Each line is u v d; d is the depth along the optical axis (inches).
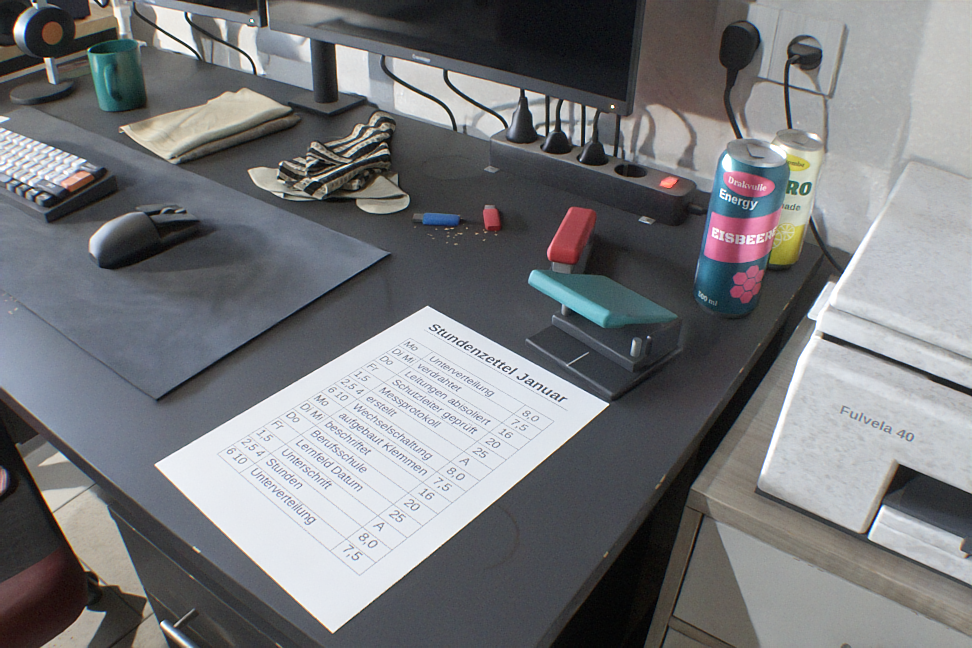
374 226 35.66
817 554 23.66
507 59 34.09
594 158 38.27
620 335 27.93
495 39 33.95
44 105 48.18
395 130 44.85
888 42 30.82
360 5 37.33
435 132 44.74
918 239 24.77
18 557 31.95
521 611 19.74
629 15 29.92
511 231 35.65
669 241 35.41
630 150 40.55
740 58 33.40
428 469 23.68
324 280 31.72
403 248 34.15
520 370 27.64
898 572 22.63
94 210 36.17
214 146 41.68
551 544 21.55
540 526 22.06
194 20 55.75
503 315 30.34
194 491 22.51
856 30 31.36
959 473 20.31
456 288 31.75
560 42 32.22
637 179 36.90
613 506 22.73
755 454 26.79
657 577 54.30
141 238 32.30
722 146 37.51
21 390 25.73
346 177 37.30
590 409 26.09
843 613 24.14
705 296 30.30
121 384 26.26
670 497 50.46
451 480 23.35
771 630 26.39
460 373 27.40
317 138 43.70
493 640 19.02
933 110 31.01
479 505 22.59
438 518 22.14
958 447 20.00
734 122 35.20
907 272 23.01
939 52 29.80
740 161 27.09
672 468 24.10
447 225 35.79
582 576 20.68
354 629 19.11
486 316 30.25
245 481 22.94
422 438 24.75
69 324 28.74
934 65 30.16
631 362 26.77
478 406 26.05
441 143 43.48
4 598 29.47
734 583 26.37
